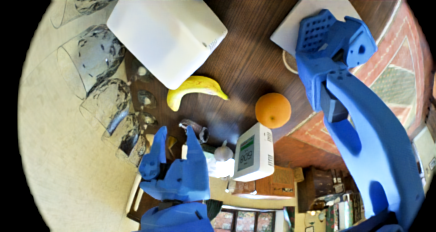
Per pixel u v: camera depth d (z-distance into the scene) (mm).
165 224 63
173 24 71
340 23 92
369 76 742
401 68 440
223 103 291
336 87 69
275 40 162
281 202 2080
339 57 104
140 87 283
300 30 134
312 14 117
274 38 160
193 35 81
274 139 369
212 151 437
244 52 198
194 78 226
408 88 497
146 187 84
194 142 145
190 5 93
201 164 115
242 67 219
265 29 162
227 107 299
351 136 76
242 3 137
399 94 651
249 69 220
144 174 95
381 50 496
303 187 2228
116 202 332
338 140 86
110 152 295
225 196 1859
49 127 62
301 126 1454
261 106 223
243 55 202
